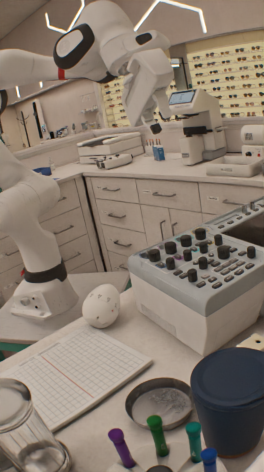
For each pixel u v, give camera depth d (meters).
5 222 0.847
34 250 0.946
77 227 2.328
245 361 0.316
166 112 0.584
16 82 0.770
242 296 0.483
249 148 1.628
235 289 0.470
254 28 3.485
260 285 0.501
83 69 0.671
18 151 2.453
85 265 2.418
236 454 0.306
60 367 0.520
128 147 2.394
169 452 0.275
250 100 4.194
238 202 1.484
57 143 2.663
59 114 7.870
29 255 0.953
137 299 0.622
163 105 0.581
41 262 0.963
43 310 1.010
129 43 0.583
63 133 8.039
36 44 6.863
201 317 0.459
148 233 2.028
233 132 1.924
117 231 2.254
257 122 1.769
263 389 0.269
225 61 4.148
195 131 1.836
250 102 4.048
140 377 0.489
